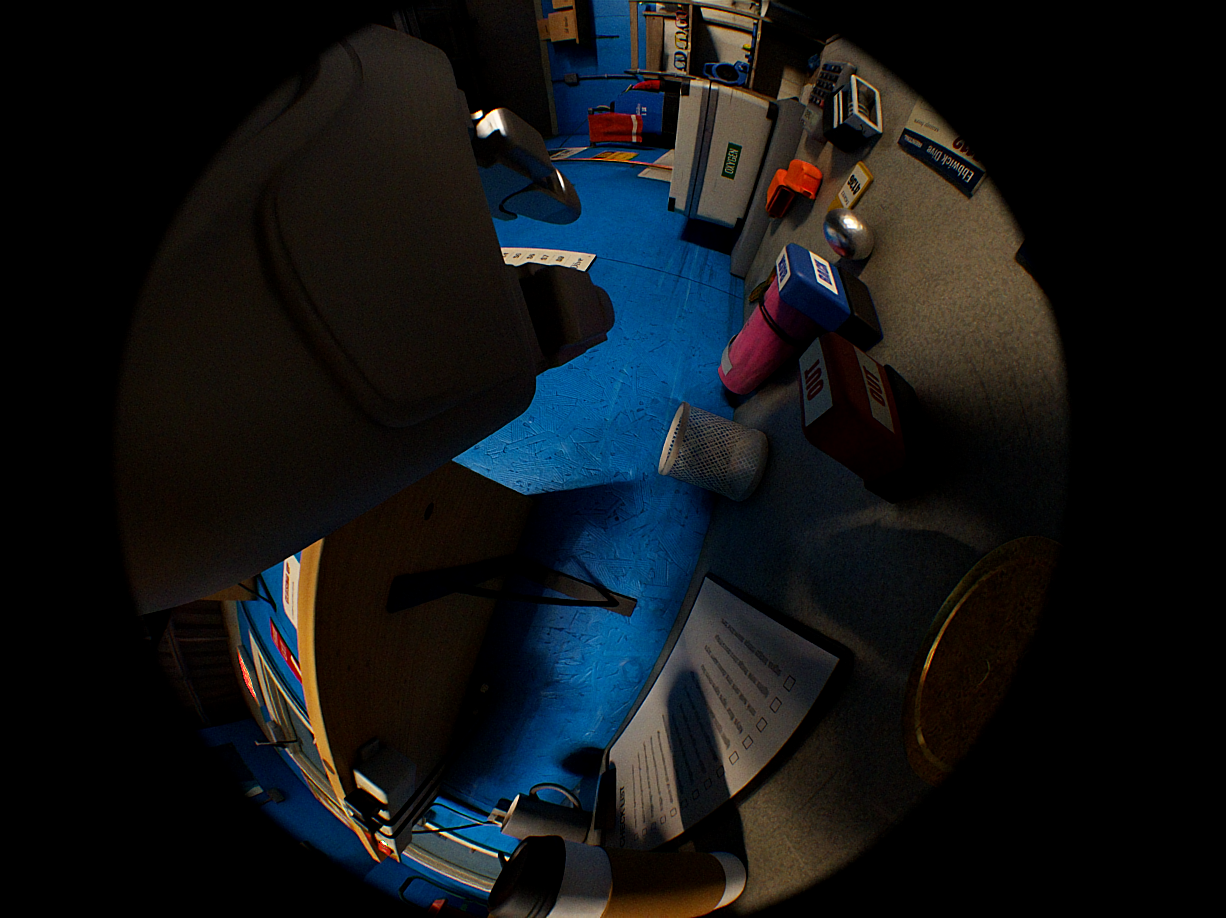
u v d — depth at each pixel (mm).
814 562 116
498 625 307
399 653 120
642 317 431
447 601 181
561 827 80
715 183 303
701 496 343
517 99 803
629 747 179
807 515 140
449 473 149
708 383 389
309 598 58
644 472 357
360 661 81
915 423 52
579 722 257
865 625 57
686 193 353
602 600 308
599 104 822
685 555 323
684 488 348
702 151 241
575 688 277
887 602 50
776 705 75
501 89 648
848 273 91
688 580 314
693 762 90
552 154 871
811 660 75
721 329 420
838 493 115
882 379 60
